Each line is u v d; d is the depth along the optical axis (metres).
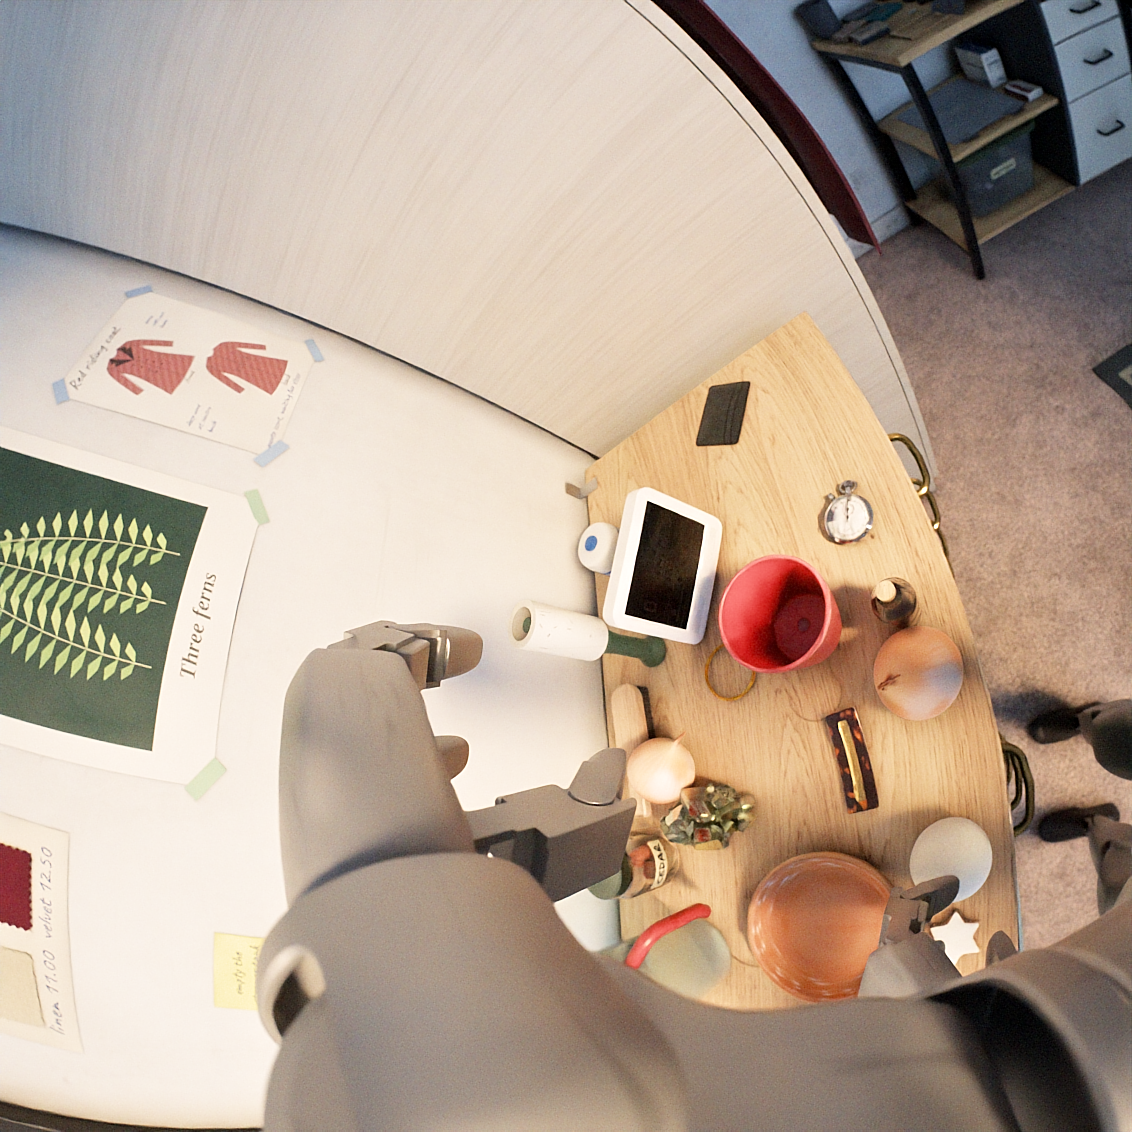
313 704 0.085
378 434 0.549
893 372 0.619
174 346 0.377
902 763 0.298
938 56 0.449
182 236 0.343
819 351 0.456
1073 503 0.625
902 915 0.165
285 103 0.246
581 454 0.842
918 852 0.232
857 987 0.233
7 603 0.199
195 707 0.303
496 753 0.491
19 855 0.140
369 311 0.520
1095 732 0.299
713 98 0.285
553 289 0.521
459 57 0.245
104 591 0.273
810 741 0.375
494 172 0.370
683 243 0.457
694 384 0.681
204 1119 0.117
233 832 0.284
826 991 0.252
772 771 0.396
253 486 0.412
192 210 0.318
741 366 0.554
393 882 0.051
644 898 0.460
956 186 0.602
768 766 0.402
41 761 0.187
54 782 0.190
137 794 0.240
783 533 0.458
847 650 0.370
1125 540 0.502
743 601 0.405
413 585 0.506
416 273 0.479
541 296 0.530
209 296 0.427
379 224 0.409
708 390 0.591
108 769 0.229
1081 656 0.564
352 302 0.502
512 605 0.593
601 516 0.724
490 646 0.545
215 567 0.357
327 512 0.464
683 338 0.597
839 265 0.457
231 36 0.155
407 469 0.561
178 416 0.367
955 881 0.178
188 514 0.352
